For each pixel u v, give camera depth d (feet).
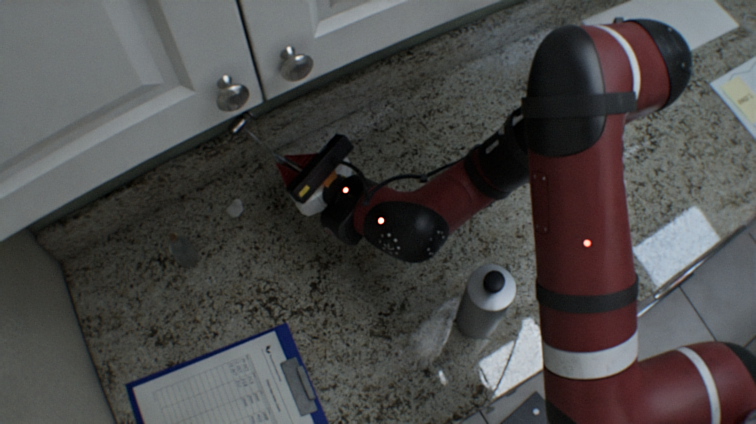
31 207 1.664
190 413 3.176
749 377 2.018
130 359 3.328
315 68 1.896
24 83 1.307
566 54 1.728
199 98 1.723
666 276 3.509
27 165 1.556
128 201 3.533
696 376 2.004
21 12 1.146
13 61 1.235
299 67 1.713
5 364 2.198
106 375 3.280
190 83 1.657
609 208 1.751
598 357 1.859
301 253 3.623
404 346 3.364
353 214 3.021
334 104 3.879
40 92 1.361
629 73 1.745
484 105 4.083
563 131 1.747
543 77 1.784
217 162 3.720
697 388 1.973
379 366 3.315
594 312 1.817
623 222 1.784
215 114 1.820
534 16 4.203
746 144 3.943
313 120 3.903
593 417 1.916
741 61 4.309
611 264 1.791
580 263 1.806
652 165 3.864
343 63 1.948
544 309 1.957
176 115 1.727
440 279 3.538
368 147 3.944
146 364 3.316
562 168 1.780
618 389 1.895
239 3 1.533
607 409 1.902
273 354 3.333
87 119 1.549
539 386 6.135
